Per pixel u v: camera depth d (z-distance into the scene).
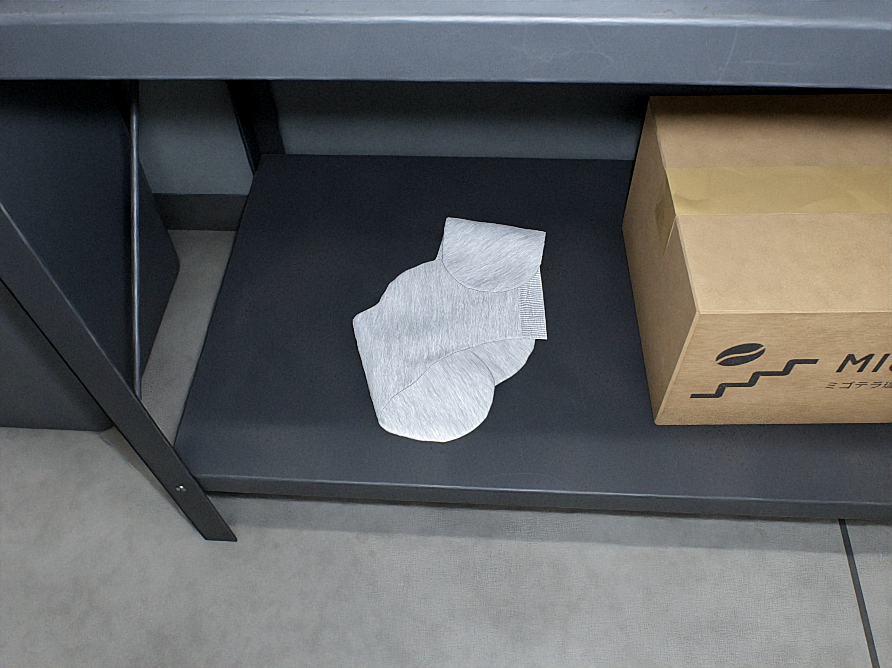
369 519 0.702
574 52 0.270
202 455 0.601
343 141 0.801
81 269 0.662
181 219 0.911
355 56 0.277
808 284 0.492
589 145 0.784
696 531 0.685
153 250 0.808
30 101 0.572
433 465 0.590
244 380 0.641
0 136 0.539
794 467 0.578
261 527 0.701
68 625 0.654
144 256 0.787
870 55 0.263
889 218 0.523
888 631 0.628
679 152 0.569
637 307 0.661
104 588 0.672
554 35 0.265
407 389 0.627
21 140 0.564
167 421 0.770
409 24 0.265
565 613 0.647
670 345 0.551
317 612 0.654
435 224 0.739
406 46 0.272
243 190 0.868
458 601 0.656
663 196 0.565
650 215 0.609
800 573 0.659
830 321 0.489
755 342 0.509
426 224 0.740
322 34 0.270
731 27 0.258
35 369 0.661
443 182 0.773
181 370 0.806
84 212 0.662
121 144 0.723
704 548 0.676
